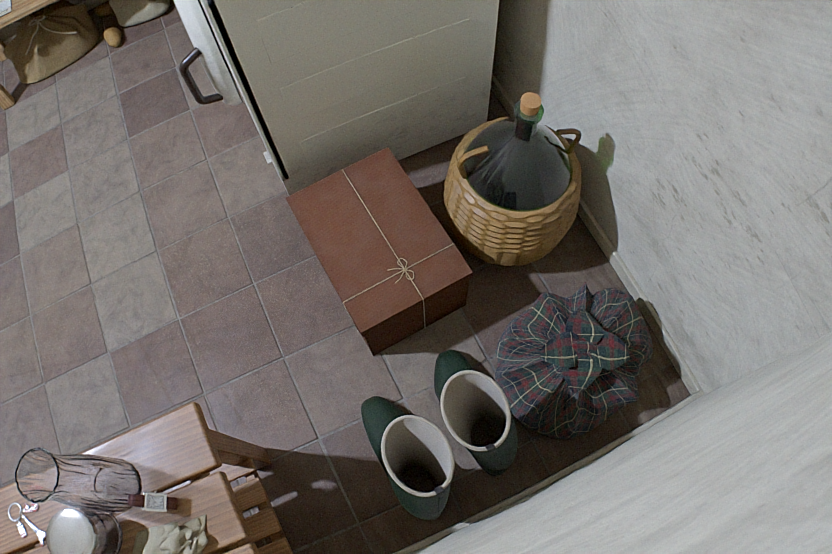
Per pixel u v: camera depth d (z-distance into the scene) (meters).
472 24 1.122
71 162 1.533
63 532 0.671
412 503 0.901
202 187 1.477
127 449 0.794
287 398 1.271
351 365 1.295
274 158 1.227
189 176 1.492
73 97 1.628
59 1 1.623
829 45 0.554
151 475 0.780
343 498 1.190
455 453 1.218
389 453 0.933
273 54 0.964
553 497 0.809
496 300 1.340
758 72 0.682
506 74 1.449
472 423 1.105
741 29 0.672
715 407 0.770
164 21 1.728
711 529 0.232
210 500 0.767
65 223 1.458
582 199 1.380
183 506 0.764
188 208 1.456
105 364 1.309
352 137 1.287
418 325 1.279
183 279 1.383
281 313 1.344
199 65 1.640
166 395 1.279
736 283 0.940
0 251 1.435
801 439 0.286
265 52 0.953
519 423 1.237
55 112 1.610
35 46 1.553
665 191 1.033
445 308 1.275
